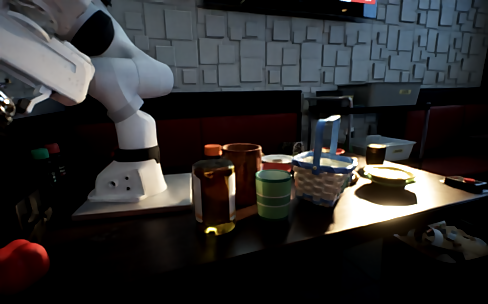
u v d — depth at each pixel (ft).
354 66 7.020
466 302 2.952
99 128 4.674
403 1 7.149
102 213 2.137
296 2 5.745
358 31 6.861
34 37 1.171
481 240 3.274
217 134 5.456
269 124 5.844
